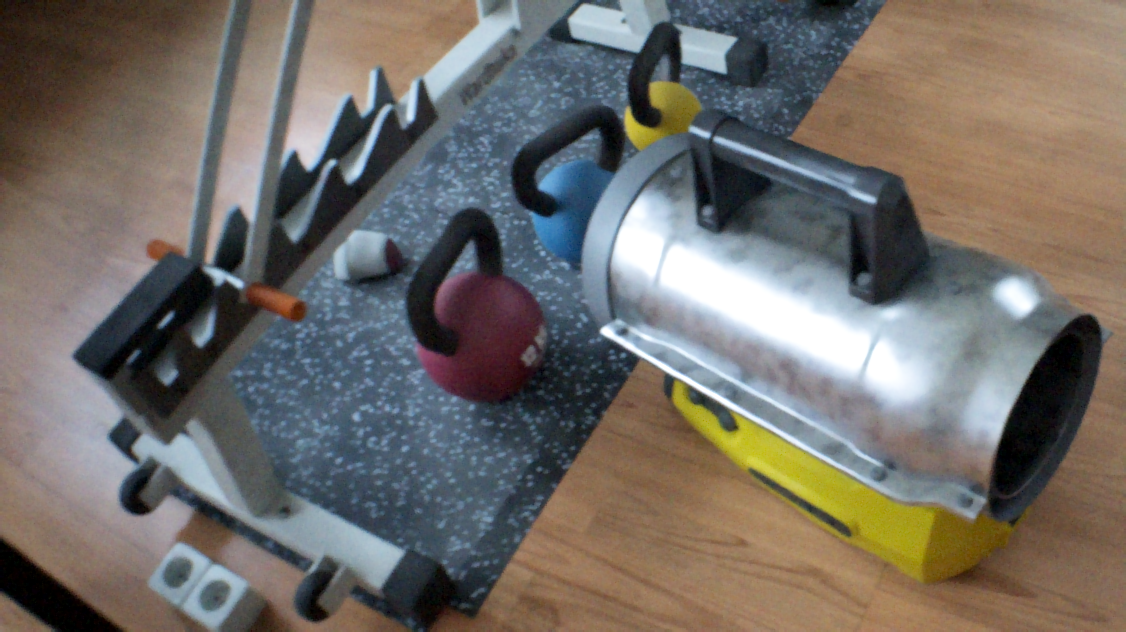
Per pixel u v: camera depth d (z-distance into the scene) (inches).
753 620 41.31
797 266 35.37
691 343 38.02
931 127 60.49
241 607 39.31
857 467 34.33
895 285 33.43
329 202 39.52
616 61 63.82
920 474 33.32
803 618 41.41
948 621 41.40
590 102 61.23
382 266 51.26
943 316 32.62
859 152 59.03
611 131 49.74
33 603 22.52
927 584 42.44
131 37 68.04
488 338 43.79
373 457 45.25
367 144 40.98
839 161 32.75
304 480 44.34
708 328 37.02
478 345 43.63
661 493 44.96
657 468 45.76
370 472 44.74
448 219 54.94
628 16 60.91
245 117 61.50
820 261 35.21
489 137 59.25
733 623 41.20
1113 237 55.07
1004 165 58.50
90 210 56.17
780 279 35.42
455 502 43.93
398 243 53.79
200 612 38.58
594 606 41.49
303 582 37.96
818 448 35.05
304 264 39.65
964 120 60.94
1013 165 58.51
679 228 37.79
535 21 49.36
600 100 61.35
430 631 40.46
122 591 40.66
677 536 43.65
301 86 63.41
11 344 49.41
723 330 36.58
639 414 47.56
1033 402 38.93
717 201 36.36
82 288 52.10
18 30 69.67
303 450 45.35
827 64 63.93
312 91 63.03
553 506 44.40
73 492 43.72
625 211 38.76
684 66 63.44
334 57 65.36
